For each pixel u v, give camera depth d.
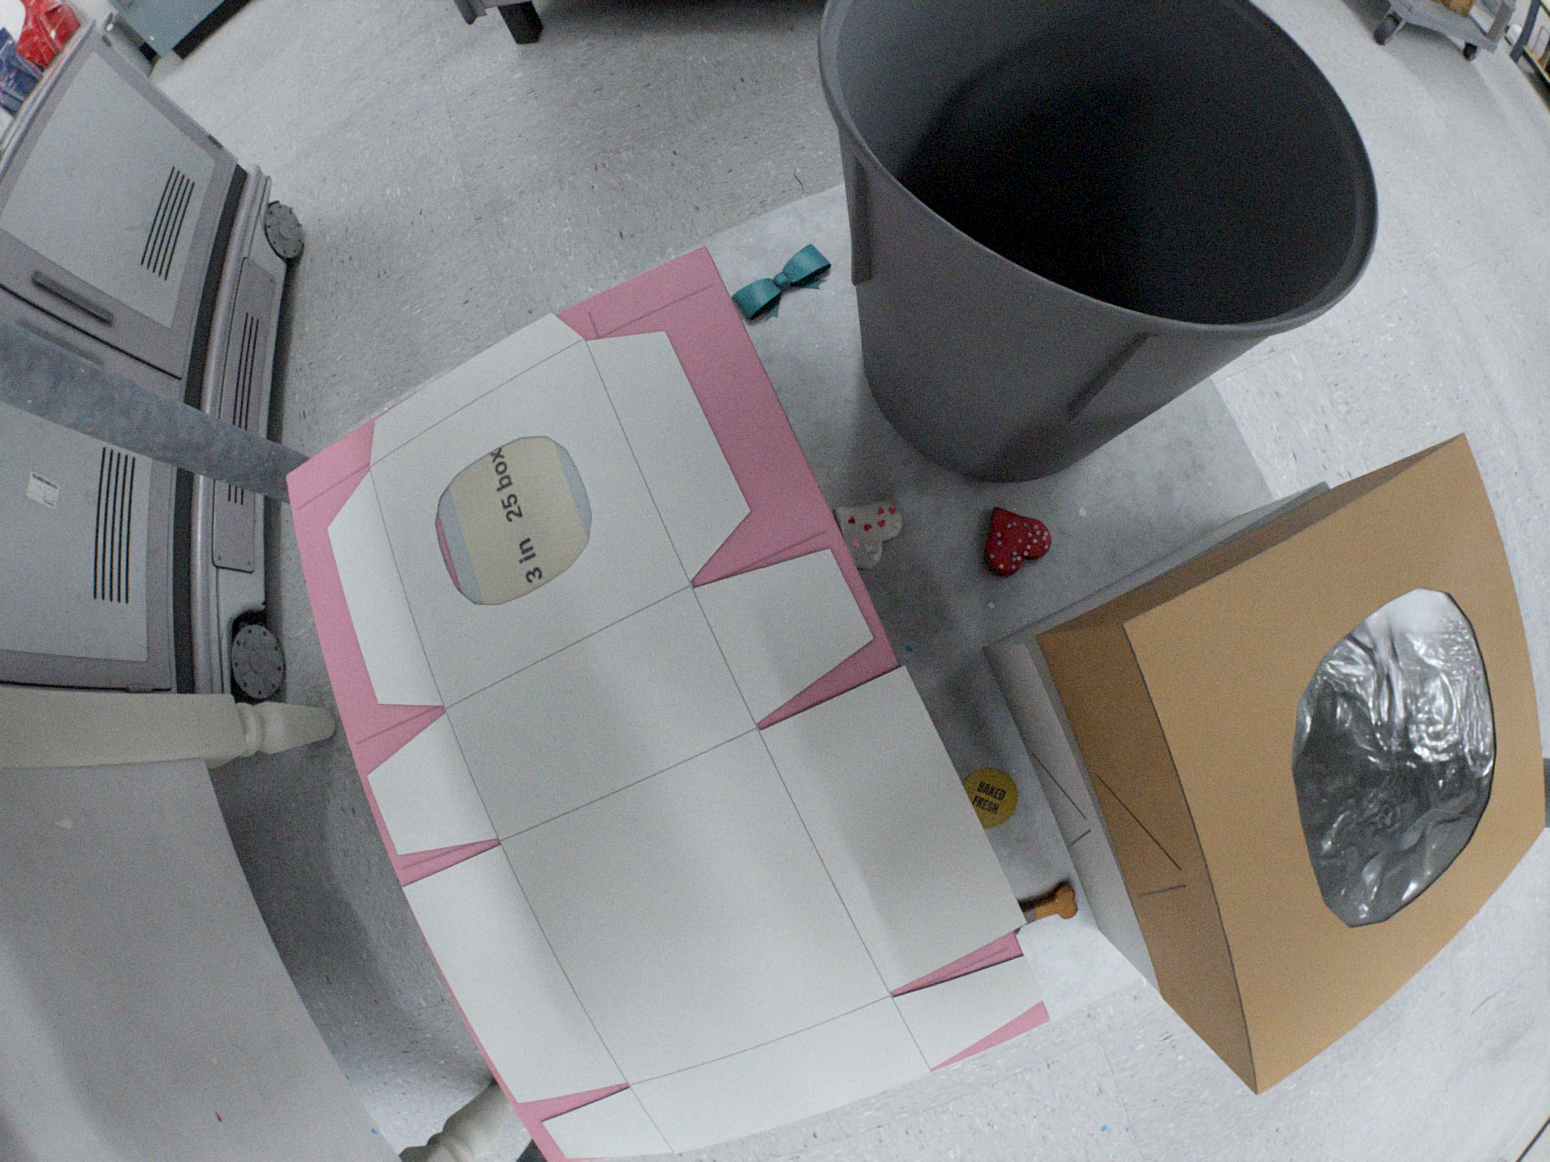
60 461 0.388
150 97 0.424
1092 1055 0.590
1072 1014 0.600
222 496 0.627
